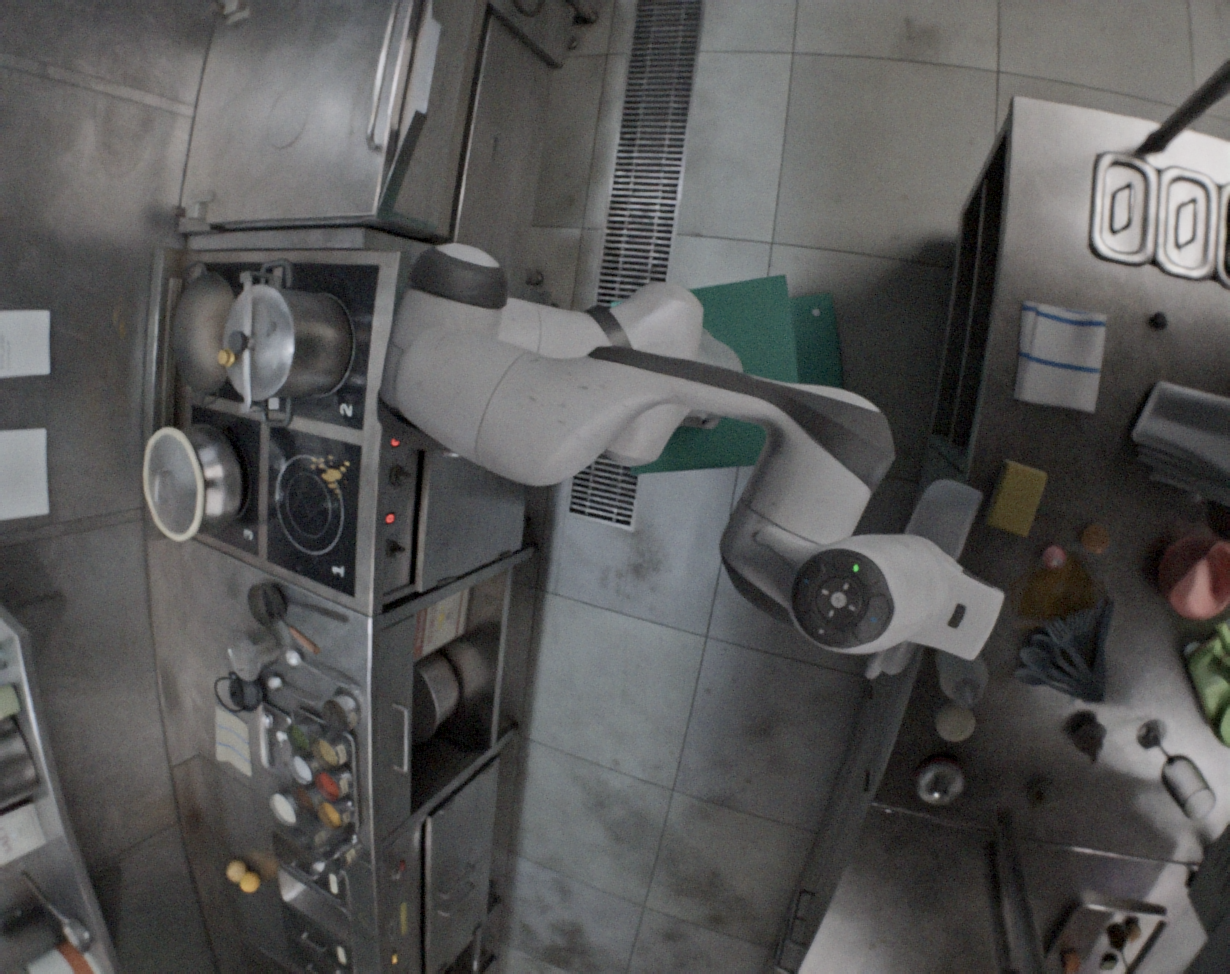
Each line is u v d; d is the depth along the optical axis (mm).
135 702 1610
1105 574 829
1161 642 796
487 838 2202
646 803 2146
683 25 1806
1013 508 854
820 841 1656
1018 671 884
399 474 1444
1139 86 1294
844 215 1692
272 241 1398
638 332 815
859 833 1023
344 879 1598
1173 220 727
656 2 1813
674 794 2100
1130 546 810
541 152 1863
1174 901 783
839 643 420
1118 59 1304
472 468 1697
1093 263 790
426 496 1538
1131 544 809
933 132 1560
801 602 431
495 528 1871
